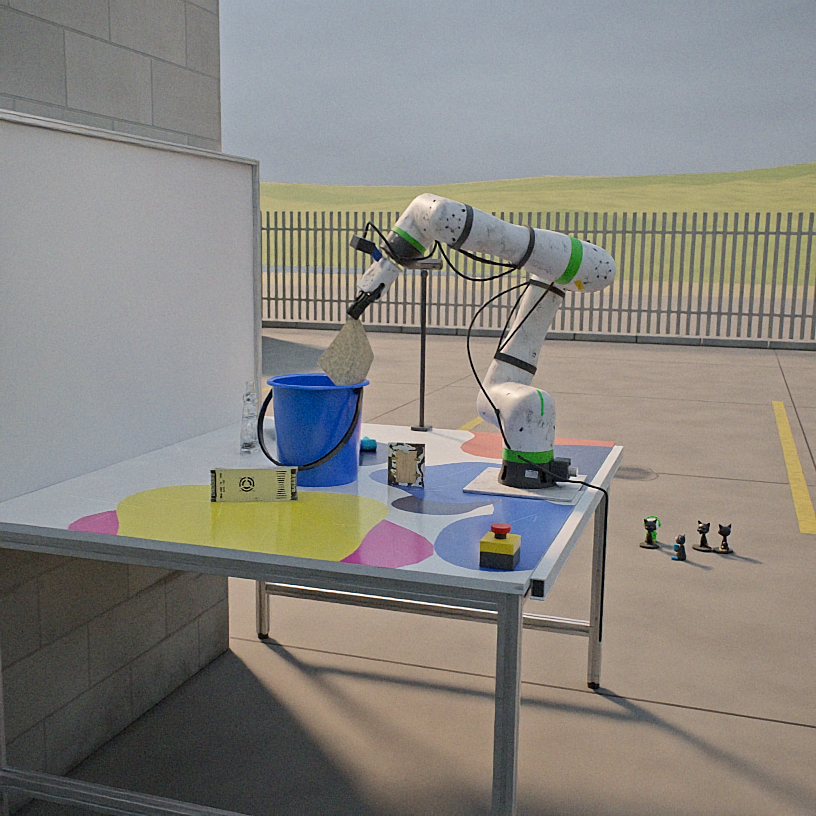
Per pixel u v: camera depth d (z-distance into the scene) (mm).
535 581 1898
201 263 3186
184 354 3123
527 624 3379
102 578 2853
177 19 3036
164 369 3018
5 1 2340
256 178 3475
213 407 3321
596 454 3033
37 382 2469
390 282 2512
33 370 2452
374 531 2174
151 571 3097
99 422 2723
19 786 2333
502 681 1902
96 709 2869
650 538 4949
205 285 3219
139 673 3071
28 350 2430
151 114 2936
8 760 2524
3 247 2325
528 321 2714
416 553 2022
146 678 3111
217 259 3283
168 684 3239
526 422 2528
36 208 2425
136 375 2878
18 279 2380
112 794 2256
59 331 2537
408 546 2068
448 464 2861
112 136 2664
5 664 2488
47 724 2662
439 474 2732
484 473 2713
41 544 2208
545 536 2156
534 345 2715
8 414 2377
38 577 2586
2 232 2319
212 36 3237
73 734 2774
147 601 3086
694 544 4965
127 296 2810
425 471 2766
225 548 2040
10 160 2329
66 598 2702
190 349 3156
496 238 2428
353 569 1954
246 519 2254
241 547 2044
